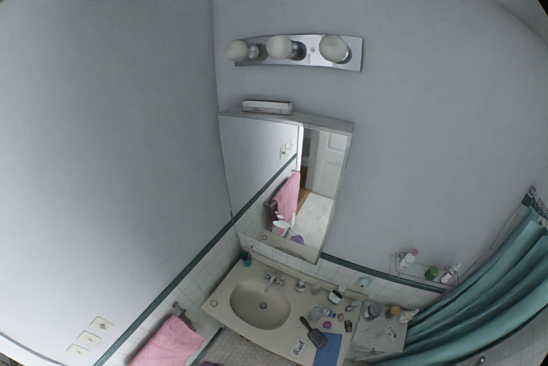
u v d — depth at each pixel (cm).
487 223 38.0
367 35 37.5
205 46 59.0
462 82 27.9
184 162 71.4
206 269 103.4
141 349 53.8
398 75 39.4
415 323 76.8
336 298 95.2
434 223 54.0
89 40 22.4
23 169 16.4
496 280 26.7
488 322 19.4
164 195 66.2
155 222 64.6
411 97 40.6
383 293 87.5
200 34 54.2
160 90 51.0
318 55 46.2
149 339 60.3
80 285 34.4
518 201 24.6
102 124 37.0
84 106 30.0
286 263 117.9
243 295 120.2
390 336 72.9
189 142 70.7
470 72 24.4
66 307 26.9
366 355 94.3
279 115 58.2
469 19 14.6
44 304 18.4
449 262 55.6
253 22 50.2
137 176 53.2
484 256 41.4
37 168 20.7
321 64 47.4
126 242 53.1
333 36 34.0
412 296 76.6
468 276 49.9
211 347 131.0
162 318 73.6
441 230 53.1
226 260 123.0
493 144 28.2
